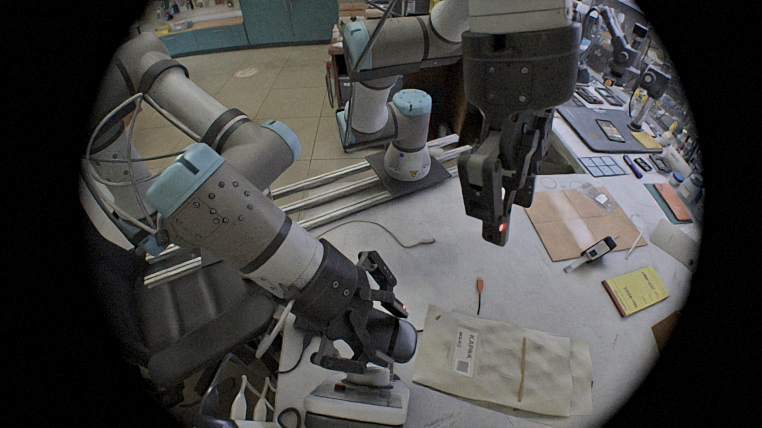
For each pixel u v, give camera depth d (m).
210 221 0.184
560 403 0.231
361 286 0.299
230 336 0.531
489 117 0.174
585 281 0.551
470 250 0.605
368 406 0.233
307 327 0.479
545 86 0.149
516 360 0.263
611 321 0.489
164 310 0.728
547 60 0.140
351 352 0.460
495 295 0.534
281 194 0.695
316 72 3.027
